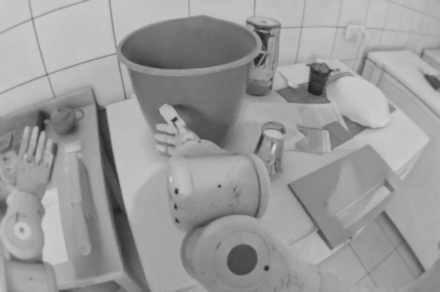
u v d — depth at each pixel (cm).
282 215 51.7
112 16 67.1
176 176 23.2
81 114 77.0
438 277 5.7
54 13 57.6
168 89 44.4
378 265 111.8
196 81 43.1
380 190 65.9
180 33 64.2
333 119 75.0
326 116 76.1
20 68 62.1
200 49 67.2
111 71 78.8
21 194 31.8
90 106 80.1
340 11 98.7
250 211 24.9
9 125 69.4
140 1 67.6
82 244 39.2
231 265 20.0
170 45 65.2
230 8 80.8
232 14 82.6
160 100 47.1
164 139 48.1
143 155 64.3
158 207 53.3
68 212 50.7
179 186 22.7
